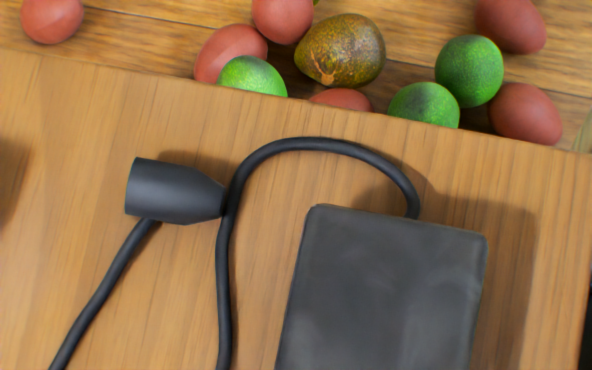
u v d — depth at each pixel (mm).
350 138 553
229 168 548
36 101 556
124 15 1450
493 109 1373
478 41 1339
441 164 550
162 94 557
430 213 543
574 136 1414
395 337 489
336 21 1367
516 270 536
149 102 556
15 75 559
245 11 1453
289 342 488
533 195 546
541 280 535
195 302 531
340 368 485
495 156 551
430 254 498
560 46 1446
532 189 547
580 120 1420
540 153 552
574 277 536
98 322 528
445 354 487
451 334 489
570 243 540
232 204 538
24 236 538
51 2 1377
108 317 528
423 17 1454
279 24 1369
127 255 530
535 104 1361
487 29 1403
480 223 542
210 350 525
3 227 539
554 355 526
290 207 543
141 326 528
